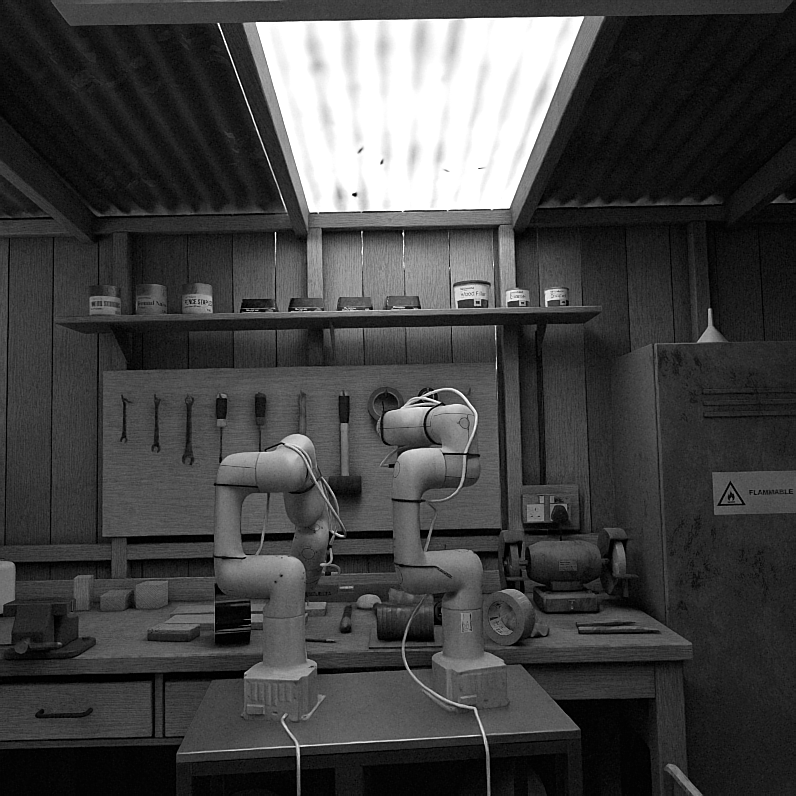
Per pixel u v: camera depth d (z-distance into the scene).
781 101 1.874
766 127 1.985
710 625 1.907
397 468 1.415
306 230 2.348
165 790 2.305
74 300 2.410
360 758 1.225
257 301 2.233
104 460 2.316
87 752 2.312
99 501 2.366
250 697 1.338
